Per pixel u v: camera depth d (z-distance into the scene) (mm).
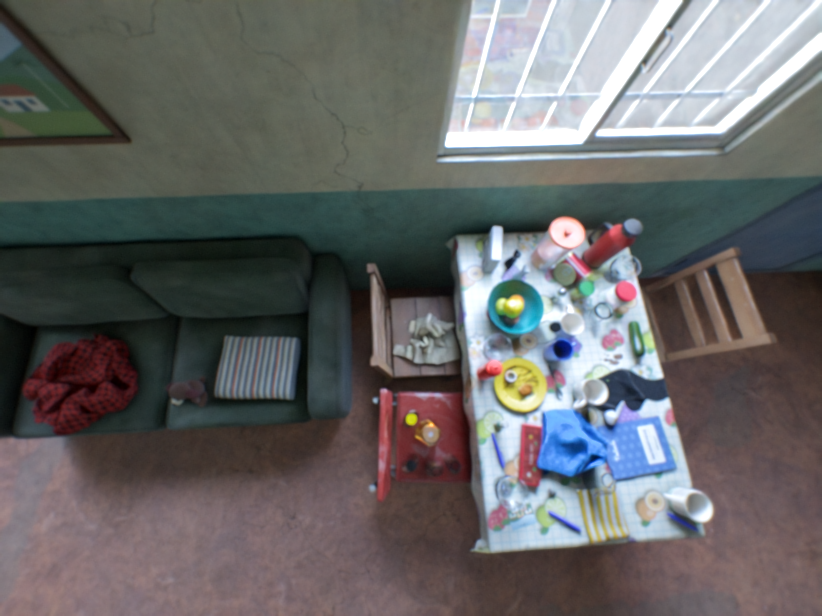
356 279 2023
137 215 1290
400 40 736
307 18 687
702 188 1327
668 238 1731
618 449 1232
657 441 1243
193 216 1318
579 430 1177
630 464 1218
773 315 2223
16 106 823
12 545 1752
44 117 856
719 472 1941
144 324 1669
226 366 1556
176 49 727
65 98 810
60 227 1341
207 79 794
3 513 1791
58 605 1684
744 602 1764
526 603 1738
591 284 1332
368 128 958
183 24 682
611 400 1285
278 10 670
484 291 1403
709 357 2131
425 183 1205
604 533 1152
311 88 834
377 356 1193
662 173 1222
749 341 1311
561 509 1180
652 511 1185
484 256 1439
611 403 1282
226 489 1850
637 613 1738
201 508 1822
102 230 1374
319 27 705
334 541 1794
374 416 1979
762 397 2069
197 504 1827
